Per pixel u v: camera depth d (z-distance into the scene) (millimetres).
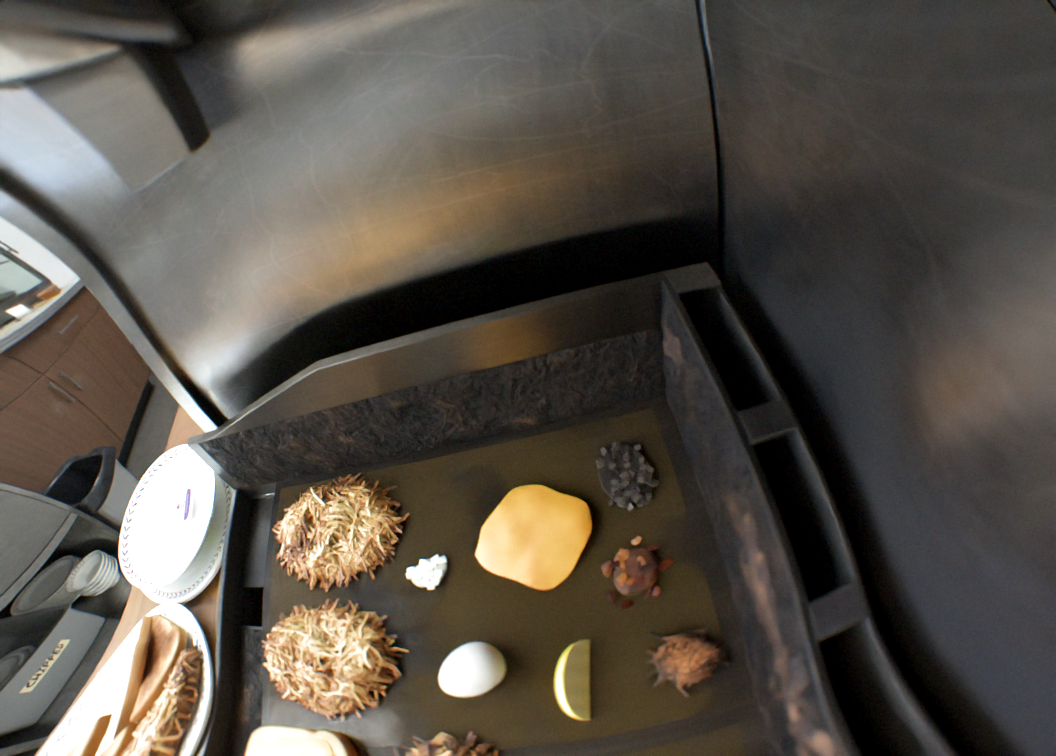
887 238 173
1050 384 111
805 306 292
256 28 232
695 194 384
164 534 539
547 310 399
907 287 168
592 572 395
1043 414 115
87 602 1325
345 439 489
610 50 287
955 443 150
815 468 258
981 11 109
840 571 225
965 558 151
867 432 237
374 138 322
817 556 261
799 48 177
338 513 457
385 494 488
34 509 1083
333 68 271
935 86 121
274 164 319
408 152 335
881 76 138
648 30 272
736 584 323
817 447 316
